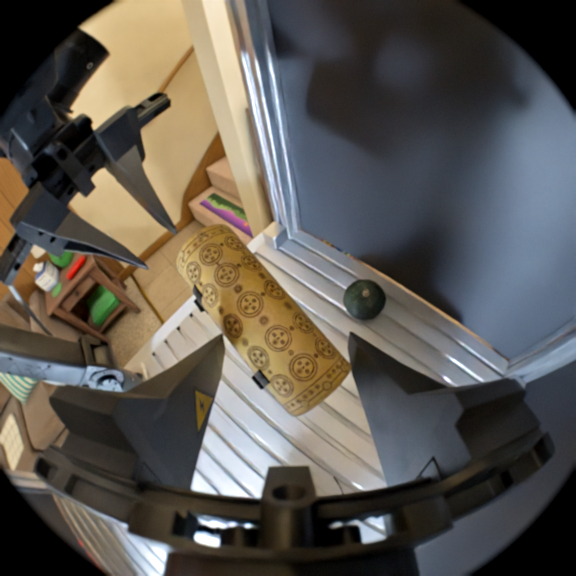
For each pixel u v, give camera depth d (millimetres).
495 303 302
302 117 319
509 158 163
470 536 145
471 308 351
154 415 61
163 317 1555
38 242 96
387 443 79
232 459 333
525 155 145
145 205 128
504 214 211
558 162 116
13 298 919
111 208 1394
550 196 147
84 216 1256
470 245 280
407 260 396
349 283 471
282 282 490
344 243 489
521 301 258
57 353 231
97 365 278
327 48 201
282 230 512
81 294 1160
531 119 113
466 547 132
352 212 409
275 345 106
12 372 165
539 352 255
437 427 53
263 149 376
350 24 158
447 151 216
